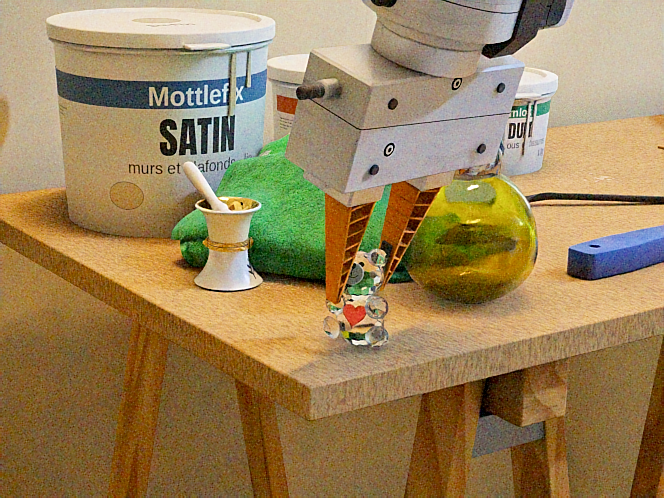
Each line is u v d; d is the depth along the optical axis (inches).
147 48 40.76
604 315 36.06
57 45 42.60
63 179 49.94
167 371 54.31
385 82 28.77
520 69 32.10
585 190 49.83
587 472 69.87
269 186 40.10
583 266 39.06
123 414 50.09
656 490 66.70
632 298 37.52
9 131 48.37
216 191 41.31
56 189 48.41
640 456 67.55
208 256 38.92
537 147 52.41
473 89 31.12
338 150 29.37
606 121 63.30
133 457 49.40
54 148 49.47
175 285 37.86
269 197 39.44
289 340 33.72
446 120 30.94
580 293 37.87
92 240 42.11
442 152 31.46
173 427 55.07
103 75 41.32
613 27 63.83
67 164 43.61
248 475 57.73
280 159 40.77
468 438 36.17
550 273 39.66
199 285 37.69
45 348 51.07
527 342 34.33
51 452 52.20
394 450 62.08
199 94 41.51
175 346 54.26
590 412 68.97
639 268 40.16
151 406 49.26
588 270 38.99
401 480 62.73
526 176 51.87
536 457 38.50
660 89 66.54
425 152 30.97
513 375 35.40
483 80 31.23
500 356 33.91
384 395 32.06
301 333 34.24
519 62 32.12
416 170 31.06
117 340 52.72
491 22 28.98
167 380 54.40
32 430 51.53
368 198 31.01
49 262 41.67
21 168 48.93
